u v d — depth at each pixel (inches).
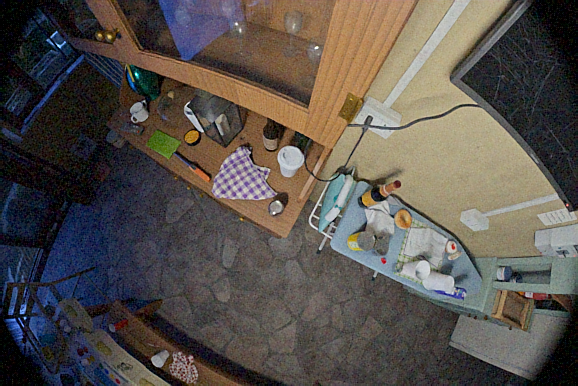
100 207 59.92
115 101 64.83
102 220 58.57
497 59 6.48
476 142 15.98
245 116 34.18
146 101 34.13
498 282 27.43
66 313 24.39
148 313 45.96
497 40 5.66
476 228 25.34
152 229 60.03
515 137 9.20
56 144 46.06
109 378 21.48
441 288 24.81
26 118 30.09
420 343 54.14
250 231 62.92
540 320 24.08
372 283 60.58
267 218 29.34
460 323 53.44
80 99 48.39
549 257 17.72
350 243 29.44
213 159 31.37
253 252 61.12
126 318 36.03
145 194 63.25
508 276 27.08
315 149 33.23
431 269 30.15
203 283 56.88
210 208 63.98
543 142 7.49
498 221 22.72
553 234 13.99
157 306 50.72
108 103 61.90
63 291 47.38
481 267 33.85
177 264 57.68
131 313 36.98
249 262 60.09
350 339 54.51
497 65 6.74
